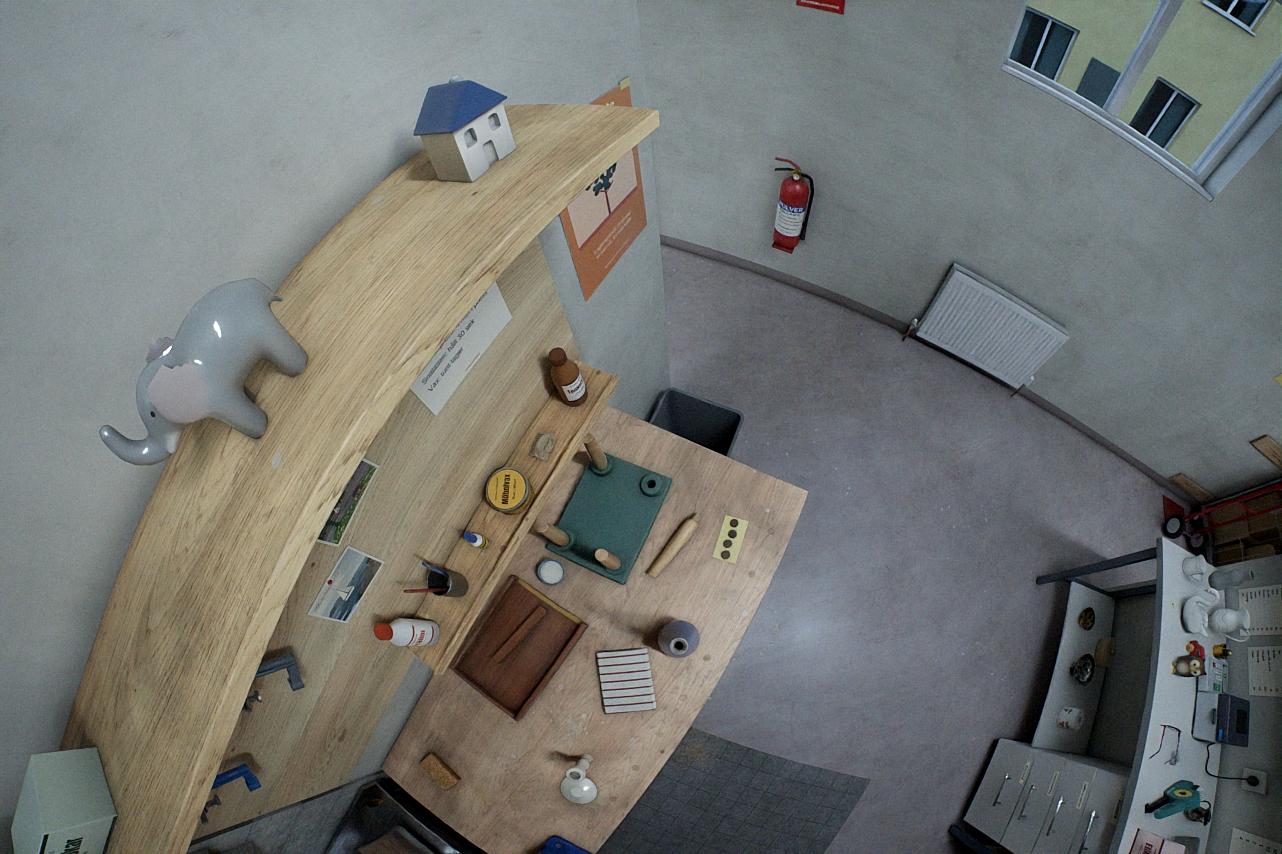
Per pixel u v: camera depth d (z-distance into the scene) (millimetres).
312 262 305
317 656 438
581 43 509
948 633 1379
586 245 828
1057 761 571
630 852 1029
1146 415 1194
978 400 1962
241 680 130
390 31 256
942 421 1938
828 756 1197
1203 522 952
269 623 156
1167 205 565
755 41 1274
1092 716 715
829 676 1412
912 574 1577
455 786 665
